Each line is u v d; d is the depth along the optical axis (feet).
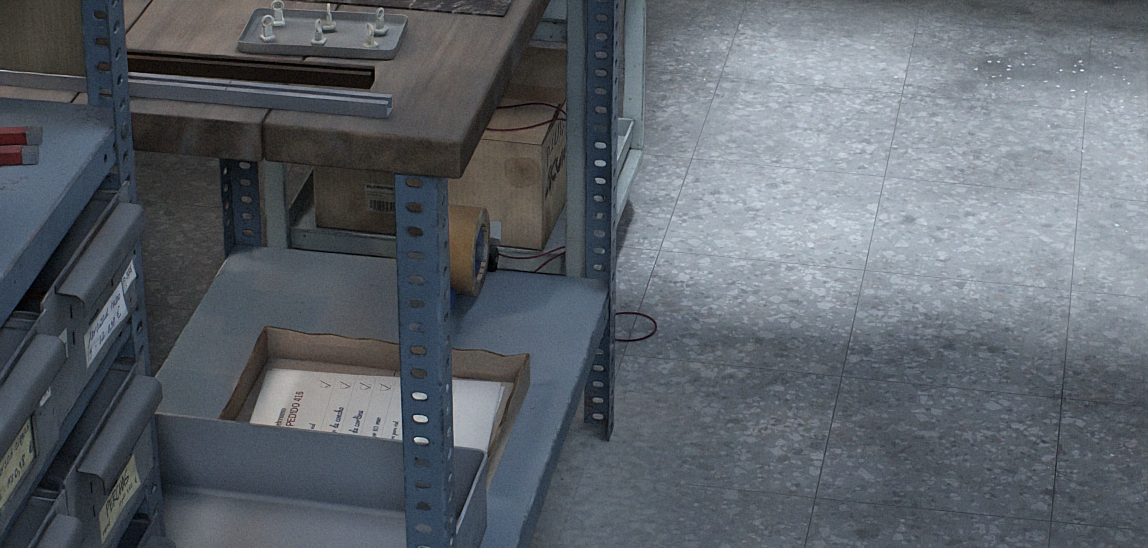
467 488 10.250
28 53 8.017
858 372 12.730
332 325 11.532
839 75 15.426
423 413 8.694
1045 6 16.335
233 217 12.041
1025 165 14.562
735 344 12.910
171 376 11.144
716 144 14.654
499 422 10.911
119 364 8.292
